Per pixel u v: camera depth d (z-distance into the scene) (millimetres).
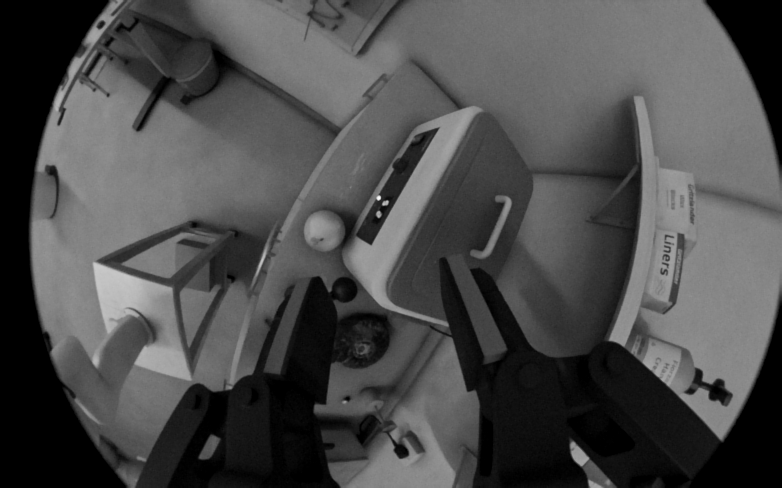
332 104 870
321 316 62
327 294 71
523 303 500
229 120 825
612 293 328
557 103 354
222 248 786
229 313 996
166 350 263
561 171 552
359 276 348
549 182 590
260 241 1067
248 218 1008
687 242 146
